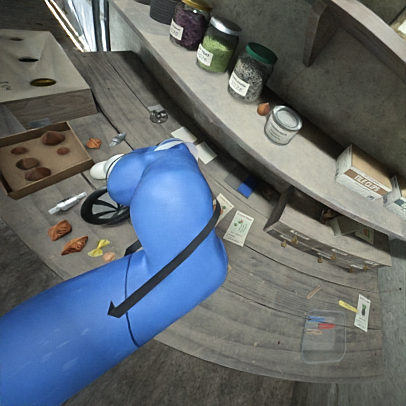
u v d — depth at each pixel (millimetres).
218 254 103
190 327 157
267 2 383
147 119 414
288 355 200
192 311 180
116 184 93
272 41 425
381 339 315
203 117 581
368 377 209
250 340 194
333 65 429
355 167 328
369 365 237
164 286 58
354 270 533
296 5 379
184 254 75
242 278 302
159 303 51
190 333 149
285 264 414
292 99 483
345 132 499
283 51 432
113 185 91
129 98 392
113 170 100
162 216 74
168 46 257
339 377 194
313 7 209
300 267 434
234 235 387
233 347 168
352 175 340
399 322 360
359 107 463
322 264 489
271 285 331
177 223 80
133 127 356
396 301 437
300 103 484
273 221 443
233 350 164
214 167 527
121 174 100
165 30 278
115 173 97
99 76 329
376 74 422
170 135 459
